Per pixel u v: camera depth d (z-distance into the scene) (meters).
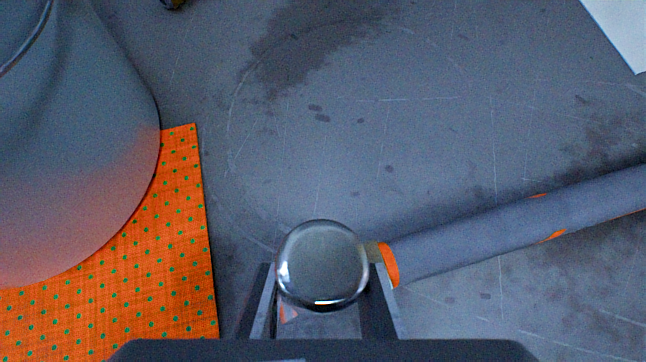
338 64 0.329
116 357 0.083
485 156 0.291
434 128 0.302
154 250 0.281
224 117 0.319
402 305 0.258
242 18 0.355
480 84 0.313
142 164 0.272
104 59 0.224
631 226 0.266
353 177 0.292
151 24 0.360
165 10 0.365
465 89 0.312
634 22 0.322
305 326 0.258
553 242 0.265
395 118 0.308
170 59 0.344
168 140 0.312
